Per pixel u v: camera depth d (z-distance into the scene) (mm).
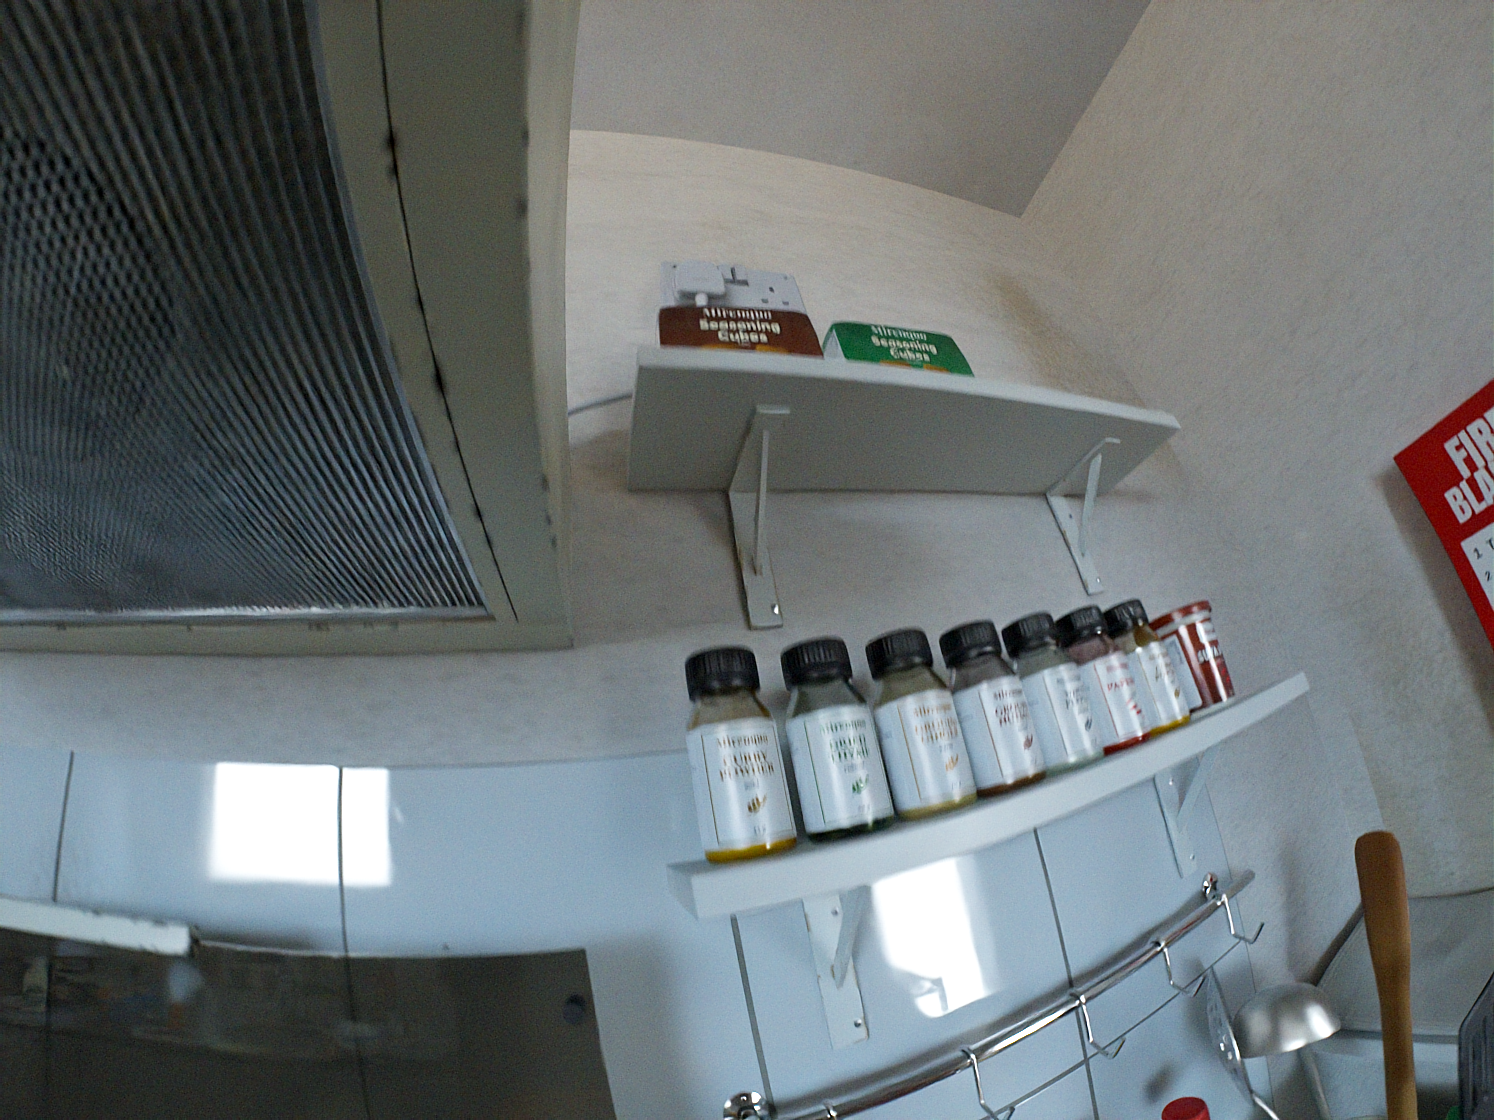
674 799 314
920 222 824
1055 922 327
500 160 93
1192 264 662
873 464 443
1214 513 656
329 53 61
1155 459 667
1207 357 667
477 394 149
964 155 868
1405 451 386
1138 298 771
